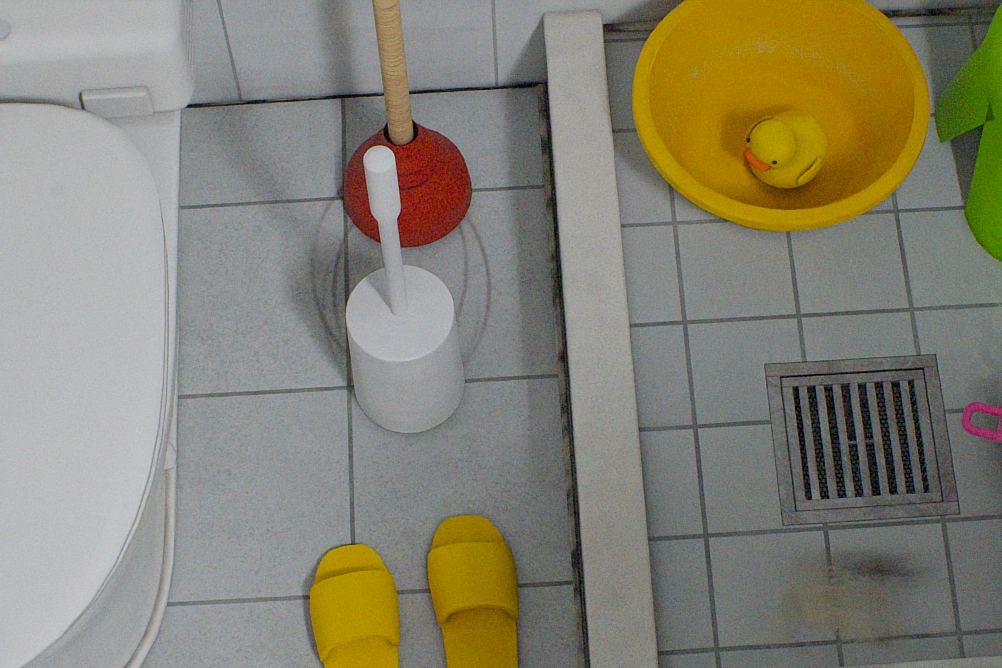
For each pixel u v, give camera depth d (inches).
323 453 77.17
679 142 77.88
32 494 56.71
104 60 61.85
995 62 72.81
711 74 78.62
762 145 74.89
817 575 70.87
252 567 75.27
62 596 55.80
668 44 76.12
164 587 74.61
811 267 76.06
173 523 75.78
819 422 74.07
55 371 58.06
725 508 72.03
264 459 77.12
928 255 76.17
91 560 56.21
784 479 72.45
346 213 81.61
